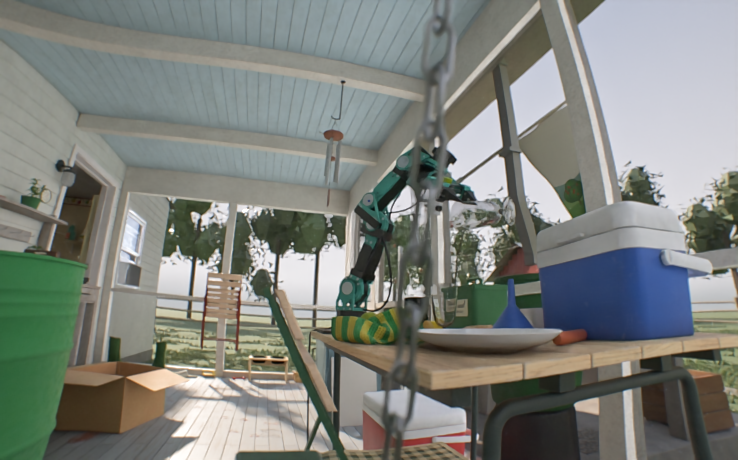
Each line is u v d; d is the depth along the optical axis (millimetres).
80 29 1667
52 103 2248
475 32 1790
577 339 530
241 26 1836
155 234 5065
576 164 2025
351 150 3371
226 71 2234
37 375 875
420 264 148
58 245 4784
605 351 377
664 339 464
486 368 319
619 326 504
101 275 3248
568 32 1135
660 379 461
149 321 4934
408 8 1743
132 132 2711
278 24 1845
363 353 505
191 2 1627
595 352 374
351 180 4243
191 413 2119
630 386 436
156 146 3272
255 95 2538
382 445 1343
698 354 521
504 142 1681
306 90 2503
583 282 595
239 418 2161
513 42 1549
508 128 1655
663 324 487
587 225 596
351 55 2135
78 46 1712
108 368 1987
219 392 2835
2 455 805
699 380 1788
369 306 3439
